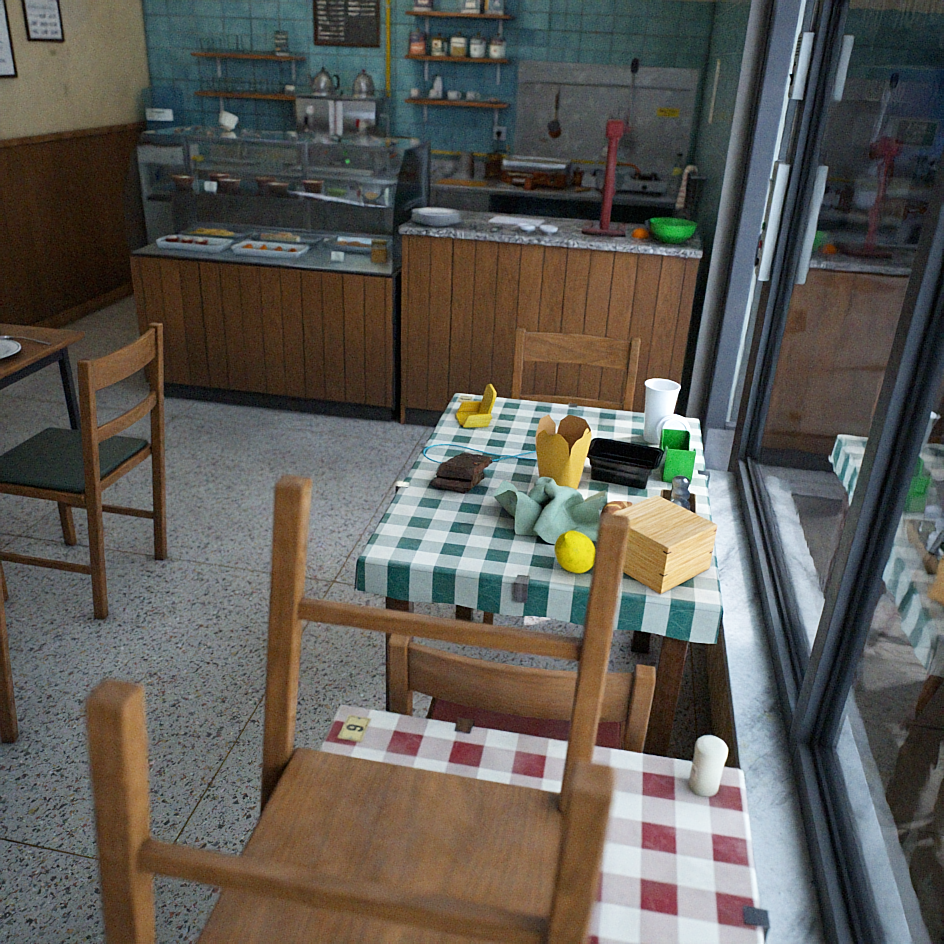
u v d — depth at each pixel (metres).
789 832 1.433
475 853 1.017
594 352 2.768
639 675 1.239
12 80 4.718
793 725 1.597
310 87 5.744
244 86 5.933
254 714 2.363
